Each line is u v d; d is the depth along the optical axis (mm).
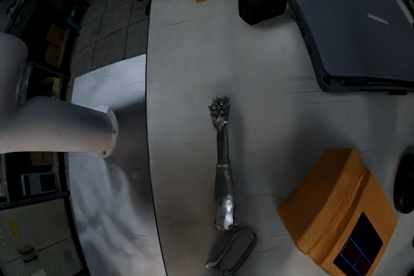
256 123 188
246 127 190
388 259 111
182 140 205
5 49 86
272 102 185
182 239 196
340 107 165
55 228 924
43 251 715
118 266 328
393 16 107
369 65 129
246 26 197
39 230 761
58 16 1213
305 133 174
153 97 218
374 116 151
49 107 185
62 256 878
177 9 223
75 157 375
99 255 344
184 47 214
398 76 114
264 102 187
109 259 336
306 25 156
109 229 338
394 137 138
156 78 219
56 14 1171
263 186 181
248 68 194
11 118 119
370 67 129
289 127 179
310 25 149
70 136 229
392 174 136
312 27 149
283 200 175
